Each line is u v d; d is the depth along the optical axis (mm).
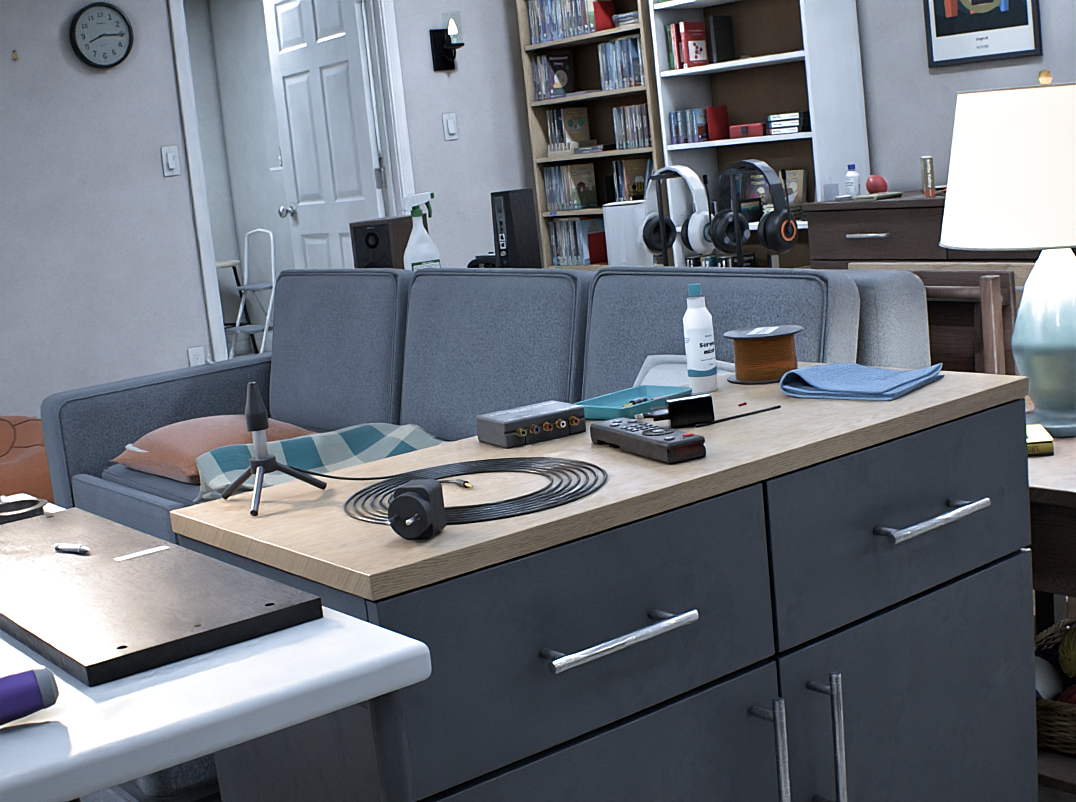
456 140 6620
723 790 1454
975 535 1678
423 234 4051
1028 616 1758
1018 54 4738
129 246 5723
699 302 1835
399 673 1019
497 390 3081
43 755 887
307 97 6916
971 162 2084
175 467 3332
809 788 1533
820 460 1500
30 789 862
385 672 1012
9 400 5474
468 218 6690
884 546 1577
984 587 1696
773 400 1744
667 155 5770
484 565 1252
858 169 5294
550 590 1301
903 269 2914
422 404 3304
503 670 1276
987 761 1729
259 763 1453
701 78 5852
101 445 3696
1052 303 2122
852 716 1567
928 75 5067
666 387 1816
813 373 1754
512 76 6781
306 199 7118
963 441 1650
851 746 1570
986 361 2535
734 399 1779
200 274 5917
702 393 1642
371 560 1227
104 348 5691
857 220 4877
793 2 5453
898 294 2493
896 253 4772
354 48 6470
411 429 3173
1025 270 2685
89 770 885
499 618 1270
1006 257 4433
